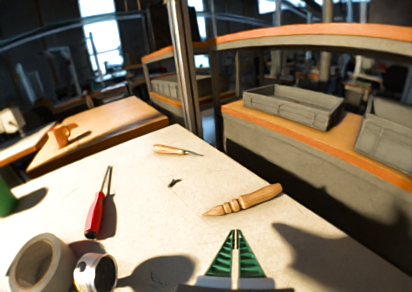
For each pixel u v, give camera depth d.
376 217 0.274
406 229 0.191
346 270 0.119
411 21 0.134
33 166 0.435
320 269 0.134
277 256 0.167
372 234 0.284
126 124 0.685
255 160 0.696
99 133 0.634
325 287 0.113
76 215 0.251
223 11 8.336
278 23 1.110
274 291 0.065
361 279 0.101
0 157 0.516
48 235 0.163
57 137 0.520
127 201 0.285
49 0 3.573
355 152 0.318
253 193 0.246
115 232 0.223
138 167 0.385
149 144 0.488
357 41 0.214
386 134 0.234
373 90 1.775
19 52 3.723
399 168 0.214
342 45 0.247
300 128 0.472
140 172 0.366
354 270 0.115
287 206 0.235
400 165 0.213
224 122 0.800
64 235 0.207
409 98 0.382
